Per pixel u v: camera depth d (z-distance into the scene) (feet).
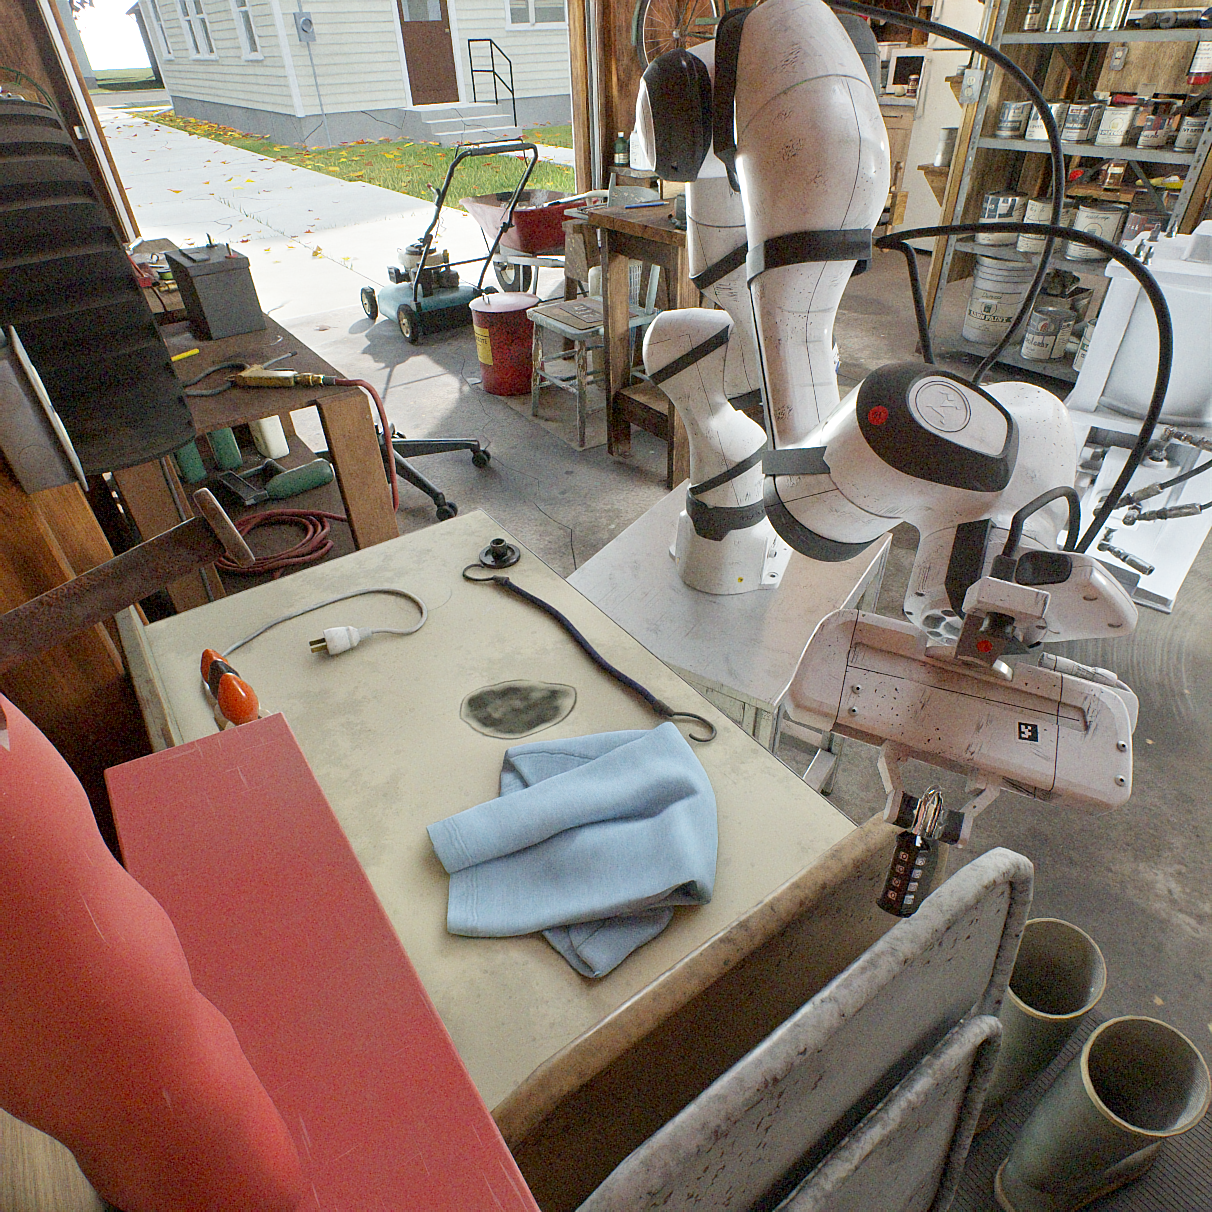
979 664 1.529
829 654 1.608
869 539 1.897
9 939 0.236
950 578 1.576
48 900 0.240
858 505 1.730
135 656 2.379
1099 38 8.963
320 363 5.093
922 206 17.058
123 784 0.671
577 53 15.510
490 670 2.569
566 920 1.785
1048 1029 2.999
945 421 1.569
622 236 8.087
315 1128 0.459
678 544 3.883
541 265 13.247
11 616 0.224
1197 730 5.719
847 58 1.791
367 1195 0.433
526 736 2.322
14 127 2.320
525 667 2.576
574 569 7.704
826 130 1.734
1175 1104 2.885
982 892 1.660
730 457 3.343
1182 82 14.467
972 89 10.132
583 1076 1.394
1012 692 1.542
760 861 1.949
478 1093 0.483
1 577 2.007
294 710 2.445
